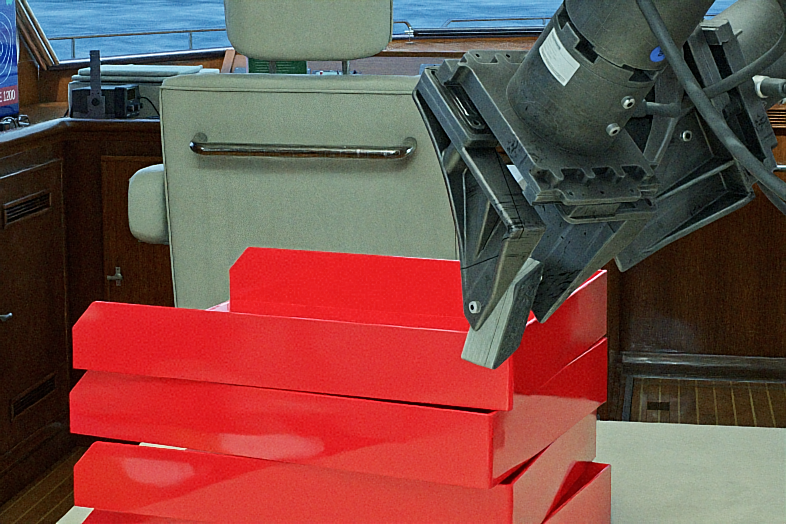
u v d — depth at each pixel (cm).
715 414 511.3
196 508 119.5
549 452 120.4
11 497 429.6
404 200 269.3
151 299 463.4
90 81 464.5
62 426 467.2
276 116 267.5
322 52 264.2
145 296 463.5
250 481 117.7
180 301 283.5
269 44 264.9
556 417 121.5
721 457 153.2
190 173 273.7
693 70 84.7
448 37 560.0
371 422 113.0
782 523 135.2
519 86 79.2
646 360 561.5
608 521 133.5
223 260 278.3
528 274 83.8
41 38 531.9
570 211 79.0
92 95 464.8
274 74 268.2
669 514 137.3
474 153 80.0
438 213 269.6
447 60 81.0
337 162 268.6
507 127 78.6
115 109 465.0
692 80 72.2
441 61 526.3
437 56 527.6
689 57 84.4
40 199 438.8
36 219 437.0
